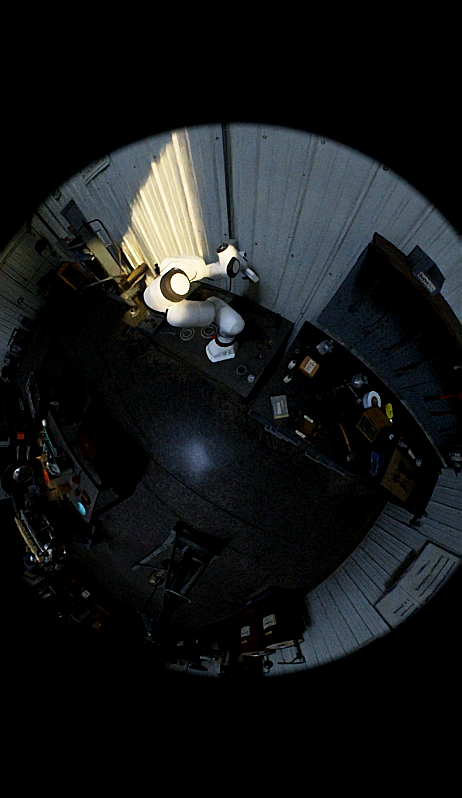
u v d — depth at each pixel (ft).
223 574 4.704
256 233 1.743
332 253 1.392
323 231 1.161
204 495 5.441
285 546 4.942
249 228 1.687
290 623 1.984
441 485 2.165
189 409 5.956
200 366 3.240
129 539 5.000
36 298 6.171
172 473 5.591
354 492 5.212
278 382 3.018
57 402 4.368
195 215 1.659
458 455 1.247
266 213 1.279
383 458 2.587
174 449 5.736
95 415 5.903
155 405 6.011
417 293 0.844
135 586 4.244
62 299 8.084
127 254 3.548
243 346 3.285
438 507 1.779
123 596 3.821
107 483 3.369
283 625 1.938
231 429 5.812
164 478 5.560
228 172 0.643
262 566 4.765
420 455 2.588
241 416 5.875
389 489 2.497
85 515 2.673
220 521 5.248
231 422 5.850
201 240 2.321
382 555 2.715
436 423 1.892
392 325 1.575
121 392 6.142
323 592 3.305
